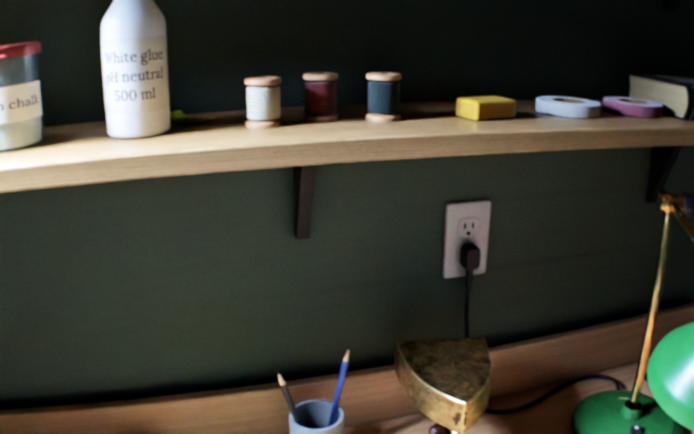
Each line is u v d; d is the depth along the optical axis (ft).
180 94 2.343
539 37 2.713
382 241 2.804
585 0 2.721
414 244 2.857
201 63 2.329
